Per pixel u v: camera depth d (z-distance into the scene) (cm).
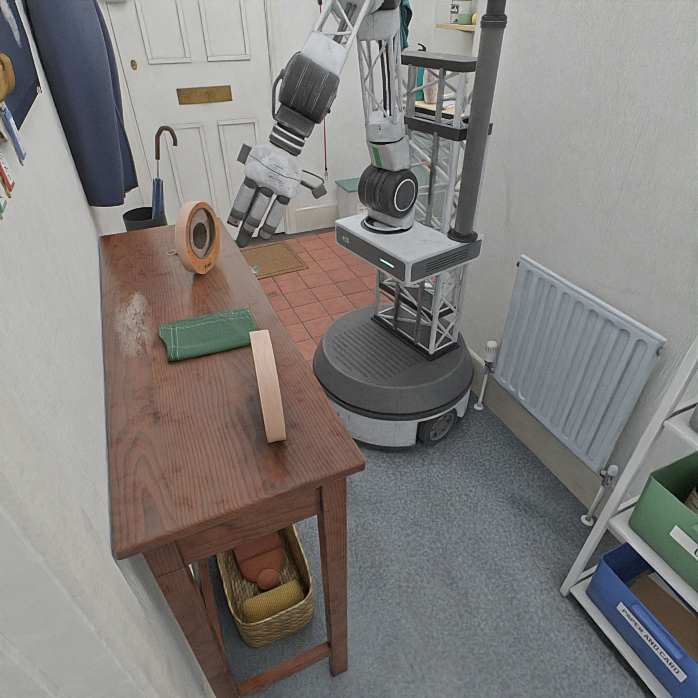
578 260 133.5
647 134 107.1
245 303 99.2
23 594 36.7
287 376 80.1
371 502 154.8
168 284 105.9
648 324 118.6
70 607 39.7
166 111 261.1
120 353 85.4
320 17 80.5
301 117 78.7
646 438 92.5
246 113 278.4
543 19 124.4
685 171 101.7
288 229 329.1
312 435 69.3
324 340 176.4
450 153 127.3
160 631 71.4
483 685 113.6
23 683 40.8
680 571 95.8
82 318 76.8
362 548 141.9
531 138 138.1
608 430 131.3
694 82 95.9
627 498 136.9
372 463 167.8
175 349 83.5
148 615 66.3
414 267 126.7
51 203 77.0
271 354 59.8
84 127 114.8
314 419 71.9
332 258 299.7
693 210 102.1
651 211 110.7
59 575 37.9
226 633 123.1
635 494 135.6
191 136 273.1
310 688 113.2
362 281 275.7
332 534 77.2
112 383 78.7
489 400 188.7
